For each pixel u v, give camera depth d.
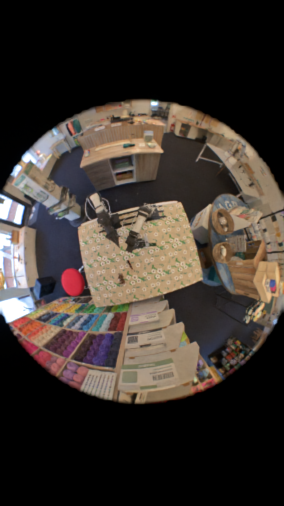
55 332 0.483
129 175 1.647
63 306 1.142
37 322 0.529
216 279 1.472
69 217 1.508
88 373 0.184
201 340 1.595
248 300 1.687
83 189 1.828
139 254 1.025
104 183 1.576
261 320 1.216
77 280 0.969
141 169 1.420
